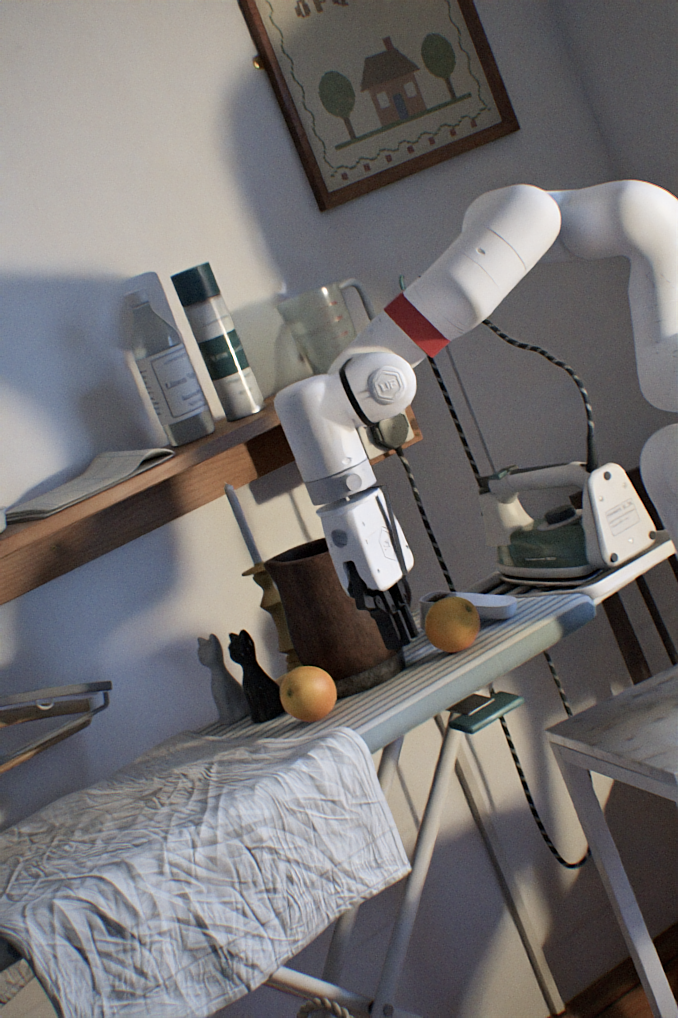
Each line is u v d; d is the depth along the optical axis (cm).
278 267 320.7
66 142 303.1
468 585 334.5
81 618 297.6
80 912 231.3
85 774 295.8
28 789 290.9
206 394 311.9
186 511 306.1
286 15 324.8
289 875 244.2
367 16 333.1
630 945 281.9
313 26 327.3
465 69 342.7
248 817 242.1
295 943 244.4
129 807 258.7
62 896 232.5
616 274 357.1
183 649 305.9
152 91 311.5
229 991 239.1
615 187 255.3
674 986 347.0
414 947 322.8
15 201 297.9
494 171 344.9
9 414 294.5
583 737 269.7
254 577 283.9
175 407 296.2
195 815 244.2
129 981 233.3
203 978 238.6
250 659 274.3
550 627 270.2
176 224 311.7
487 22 346.9
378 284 330.4
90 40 306.7
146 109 310.7
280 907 243.2
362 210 330.0
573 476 285.5
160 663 303.7
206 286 300.8
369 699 265.8
